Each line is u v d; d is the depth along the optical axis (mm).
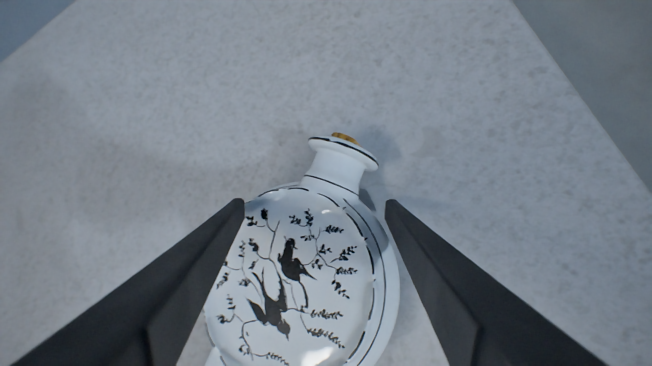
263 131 209
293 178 193
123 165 255
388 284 132
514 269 140
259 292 147
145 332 66
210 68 241
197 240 105
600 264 129
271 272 147
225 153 217
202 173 221
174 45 263
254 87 220
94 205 258
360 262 133
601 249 130
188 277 86
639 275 124
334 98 193
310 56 207
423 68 176
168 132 243
